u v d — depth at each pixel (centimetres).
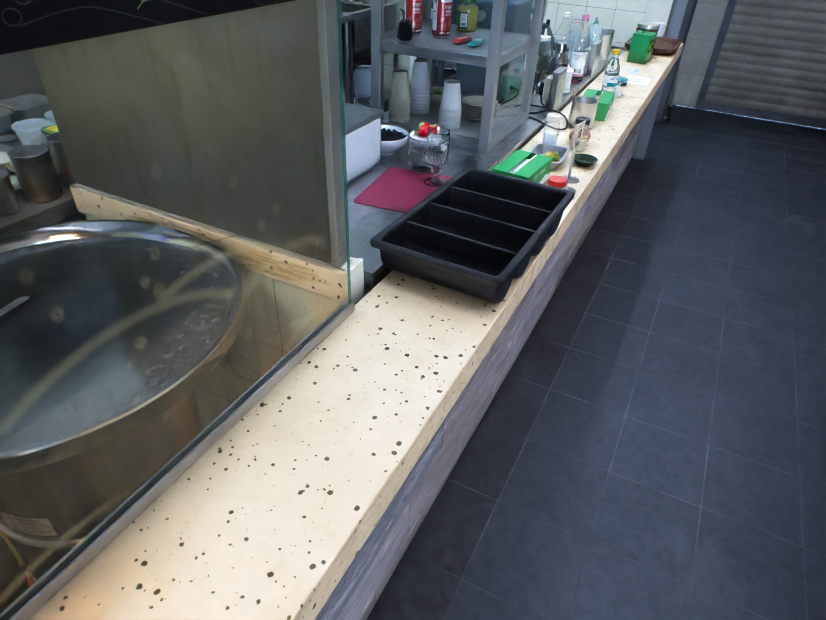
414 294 128.7
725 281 299.5
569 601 159.2
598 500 186.5
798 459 203.8
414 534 173.1
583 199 184.1
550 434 208.9
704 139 483.0
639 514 182.8
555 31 414.3
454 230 145.9
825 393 232.3
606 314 271.4
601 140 217.3
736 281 299.9
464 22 208.5
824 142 488.4
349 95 423.8
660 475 195.7
